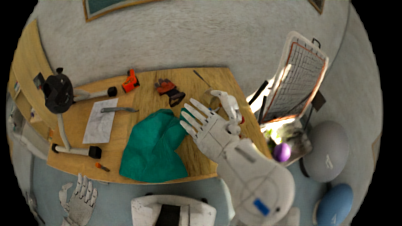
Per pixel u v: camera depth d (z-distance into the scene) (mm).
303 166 990
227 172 138
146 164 366
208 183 985
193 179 362
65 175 723
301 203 735
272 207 74
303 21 451
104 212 660
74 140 376
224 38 617
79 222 104
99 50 502
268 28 556
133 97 561
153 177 321
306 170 869
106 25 408
